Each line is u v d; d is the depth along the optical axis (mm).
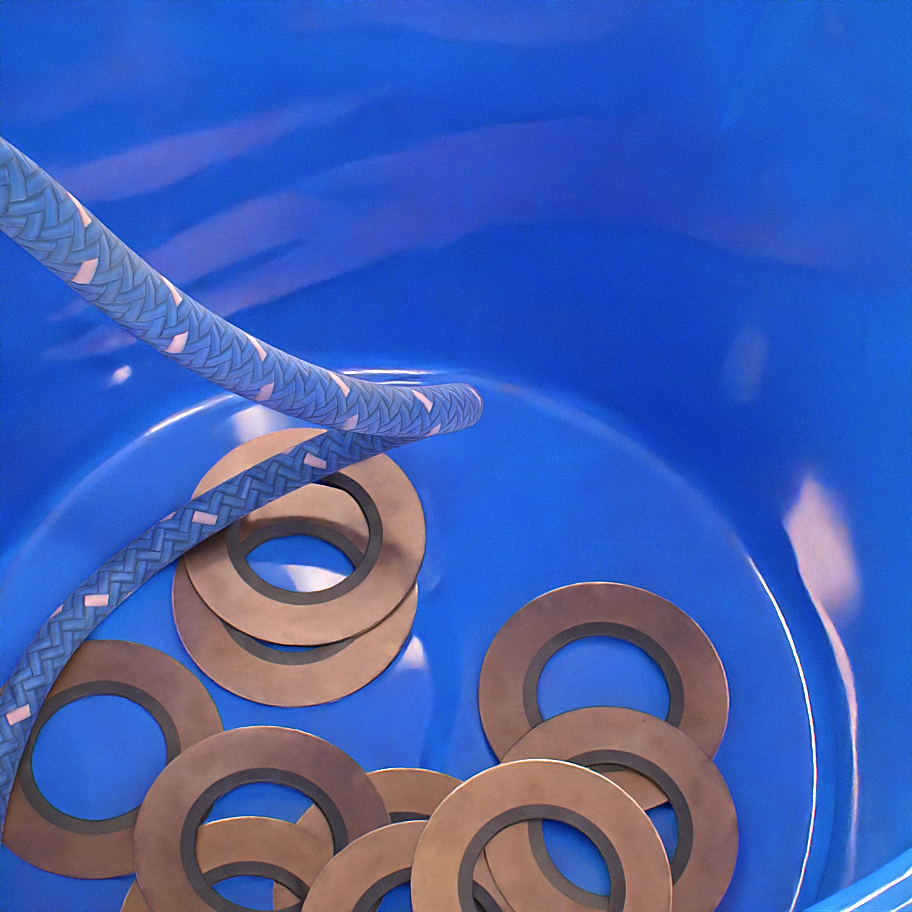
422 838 532
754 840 543
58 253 316
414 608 565
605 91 488
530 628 563
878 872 278
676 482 585
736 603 571
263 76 494
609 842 534
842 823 527
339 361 597
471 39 486
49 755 550
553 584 572
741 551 576
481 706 553
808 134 457
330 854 536
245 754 544
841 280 477
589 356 575
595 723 548
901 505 485
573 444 590
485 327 581
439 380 597
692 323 537
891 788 477
